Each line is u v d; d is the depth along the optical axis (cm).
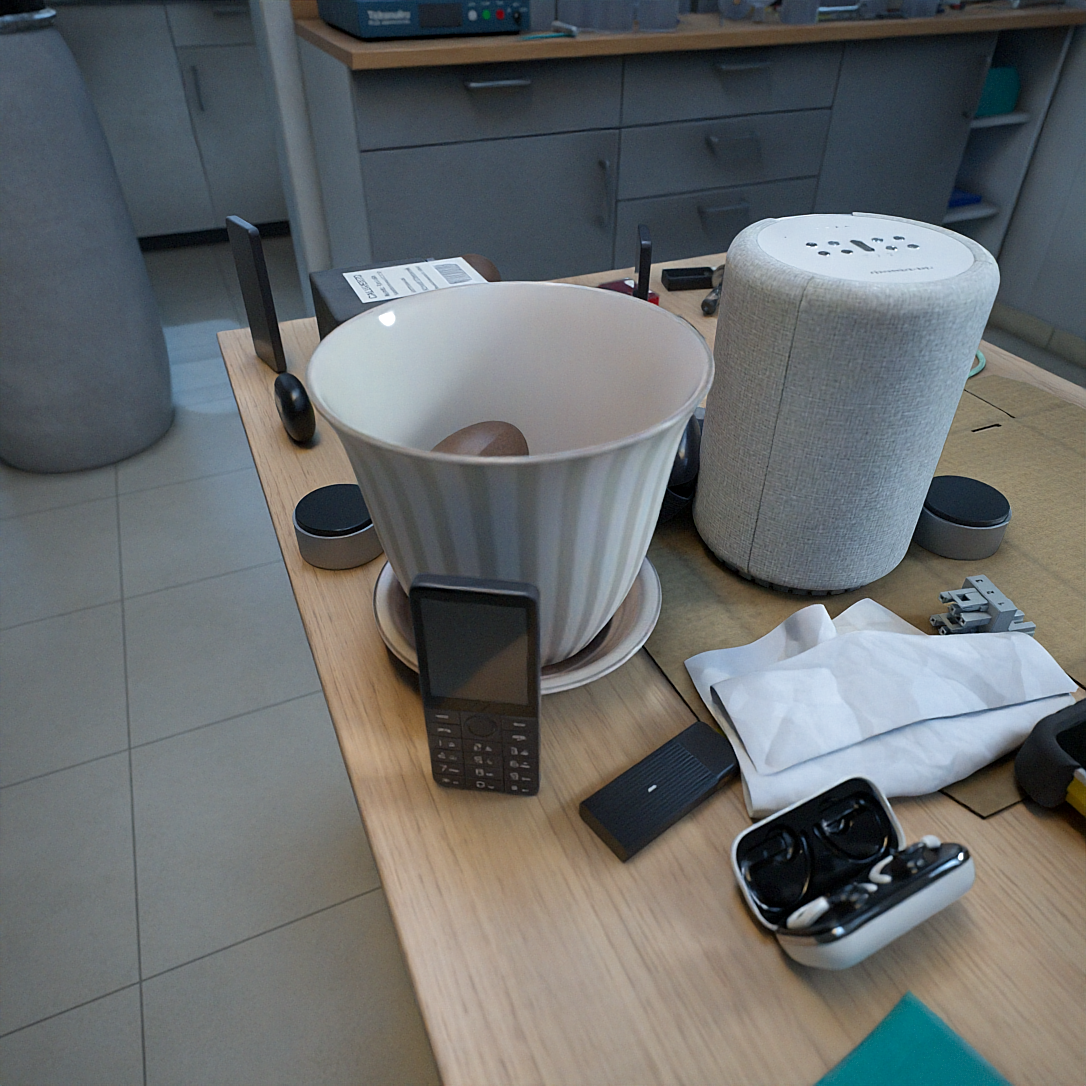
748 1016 31.6
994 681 41.6
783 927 32.4
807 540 47.1
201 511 186.8
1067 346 249.5
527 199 186.0
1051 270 249.2
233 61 298.5
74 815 124.0
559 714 43.4
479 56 161.4
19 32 155.4
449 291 45.1
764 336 42.2
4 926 110.5
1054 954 33.5
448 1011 31.7
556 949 33.6
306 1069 96.9
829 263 41.4
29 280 169.3
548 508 33.9
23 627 156.4
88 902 113.2
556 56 167.3
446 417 47.5
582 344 45.8
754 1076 30.0
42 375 180.1
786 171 209.7
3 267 165.9
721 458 48.4
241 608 160.8
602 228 197.6
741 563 50.3
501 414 48.6
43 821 123.2
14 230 163.5
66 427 189.5
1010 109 239.3
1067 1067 30.3
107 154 178.7
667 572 52.4
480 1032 31.1
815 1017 31.6
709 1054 30.6
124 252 185.0
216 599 162.9
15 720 138.5
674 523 56.6
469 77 166.7
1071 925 34.5
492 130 174.4
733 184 205.6
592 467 32.5
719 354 46.5
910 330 39.1
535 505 33.6
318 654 46.9
